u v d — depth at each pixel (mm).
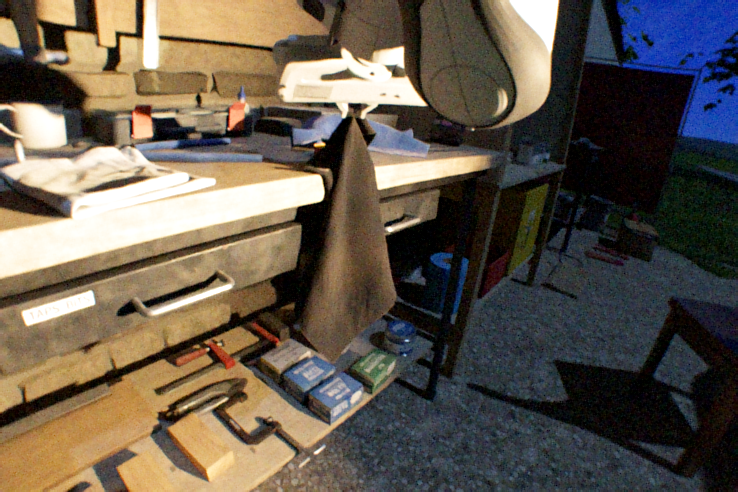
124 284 323
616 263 2724
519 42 190
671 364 1522
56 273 280
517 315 1878
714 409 901
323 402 845
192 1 722
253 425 816
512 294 2100
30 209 266
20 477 574
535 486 945
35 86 638
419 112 1205
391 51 324
